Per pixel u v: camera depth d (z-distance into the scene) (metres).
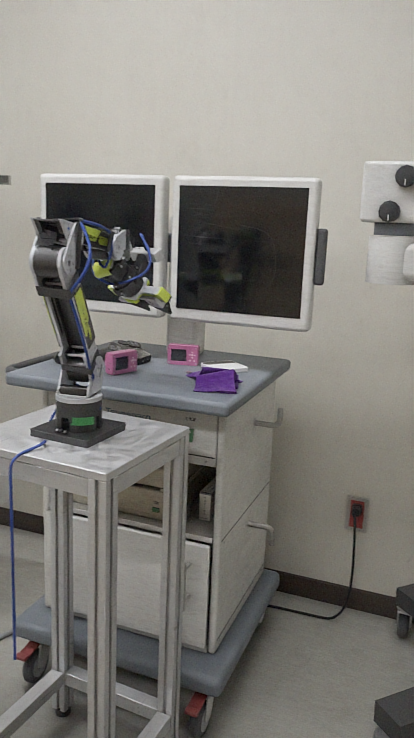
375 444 2.118
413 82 1.883
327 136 1.996
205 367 1.599
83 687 1.649
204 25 2.068
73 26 2.229
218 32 2.057
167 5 2.099
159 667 1.527
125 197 1.750
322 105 1.985
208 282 1.709
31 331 2.523
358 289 2.047
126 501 1.727
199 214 1.684
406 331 2.018
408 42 1.869
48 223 1.165
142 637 1.743
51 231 1.209
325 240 1.597
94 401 1.310
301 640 2.065
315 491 2.223
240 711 1.752
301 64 1.985
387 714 1.502
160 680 1.532
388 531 2.155
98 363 1.336
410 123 1.906
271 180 1.604
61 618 1.637
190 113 2.137
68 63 2.261
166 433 1.373
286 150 2.048
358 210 2.003
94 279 1.831
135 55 2.168
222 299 1.704
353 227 2.018
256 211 1.629
